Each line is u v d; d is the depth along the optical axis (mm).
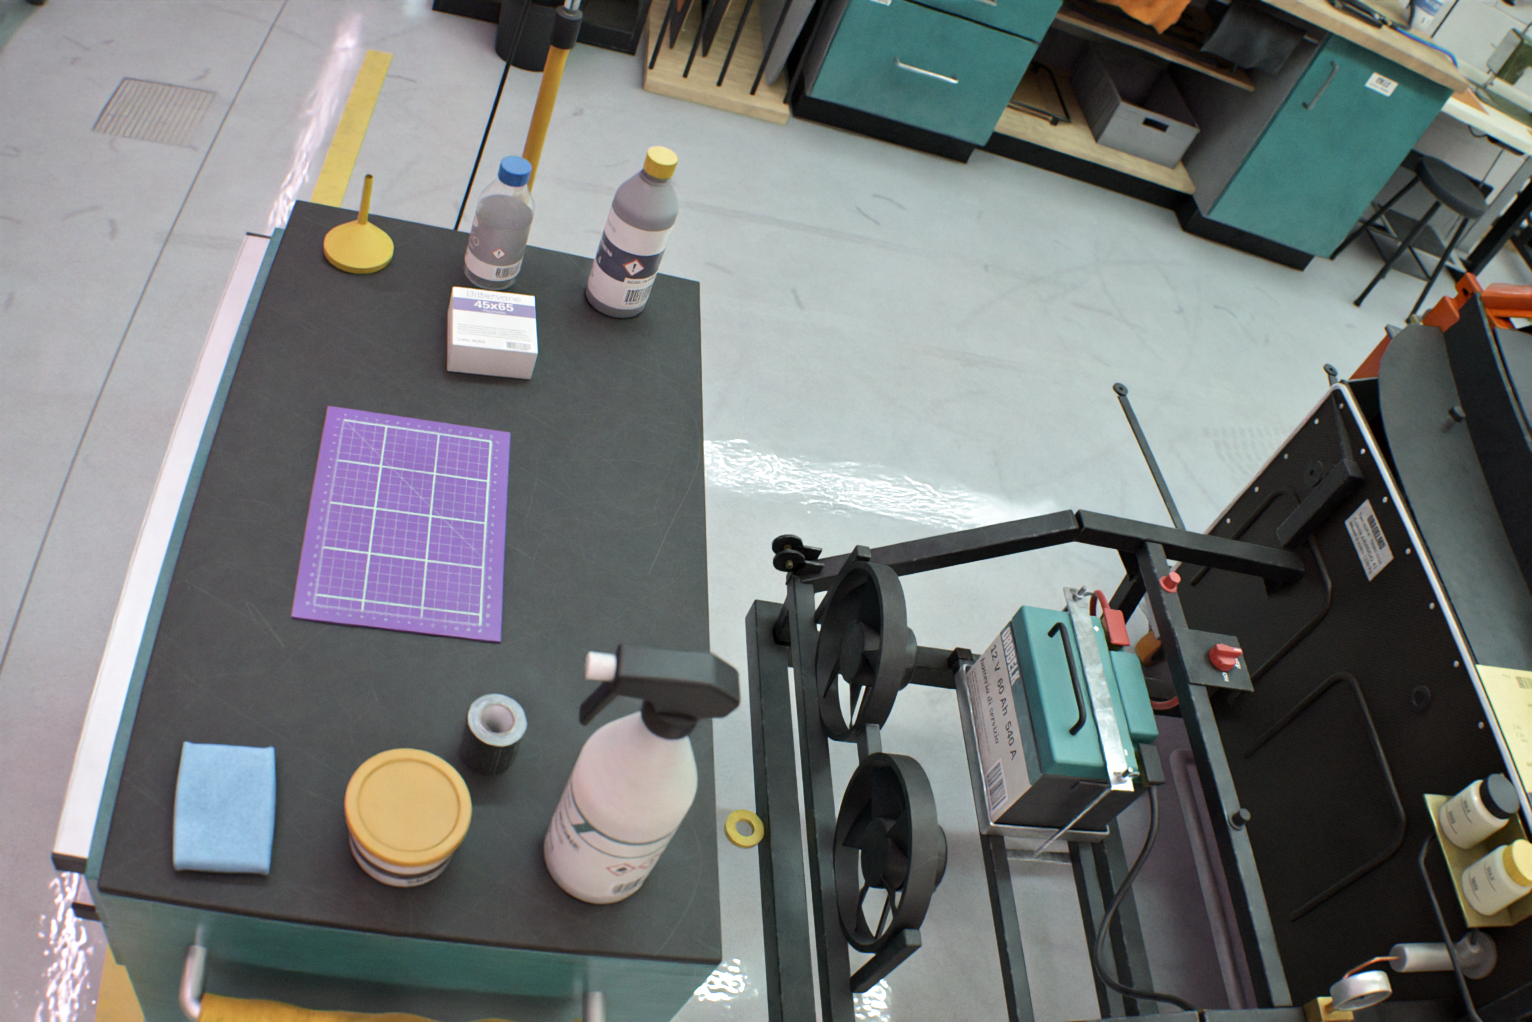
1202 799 2414
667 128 3253
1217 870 2312
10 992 1433
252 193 2559
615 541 1143
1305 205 3786
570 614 1075
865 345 2946
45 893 1539
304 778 893
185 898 801
